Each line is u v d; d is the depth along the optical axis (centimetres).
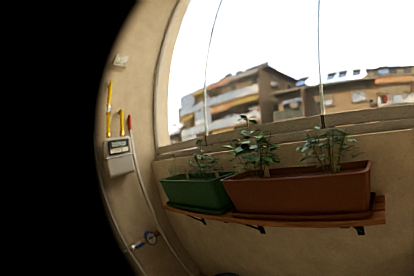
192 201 42.0
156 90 55.2
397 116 64.0
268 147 51.2
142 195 39.7
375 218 43.4
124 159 26.6
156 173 53.2
